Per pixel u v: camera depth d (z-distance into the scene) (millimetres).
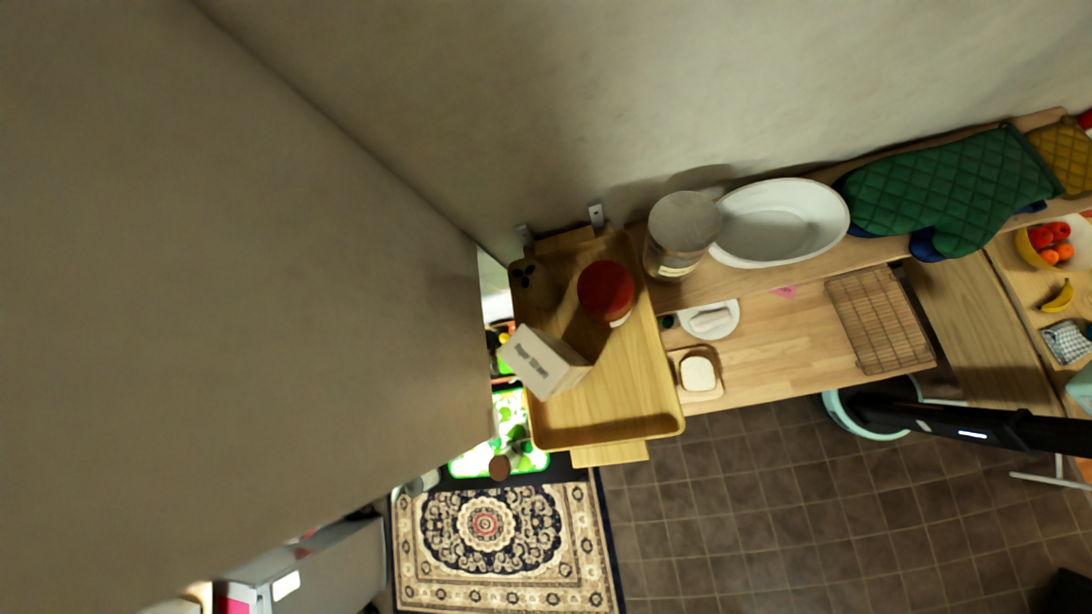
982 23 212
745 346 837
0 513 60
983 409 697
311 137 204
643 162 353
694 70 243
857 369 737
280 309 159
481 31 189
